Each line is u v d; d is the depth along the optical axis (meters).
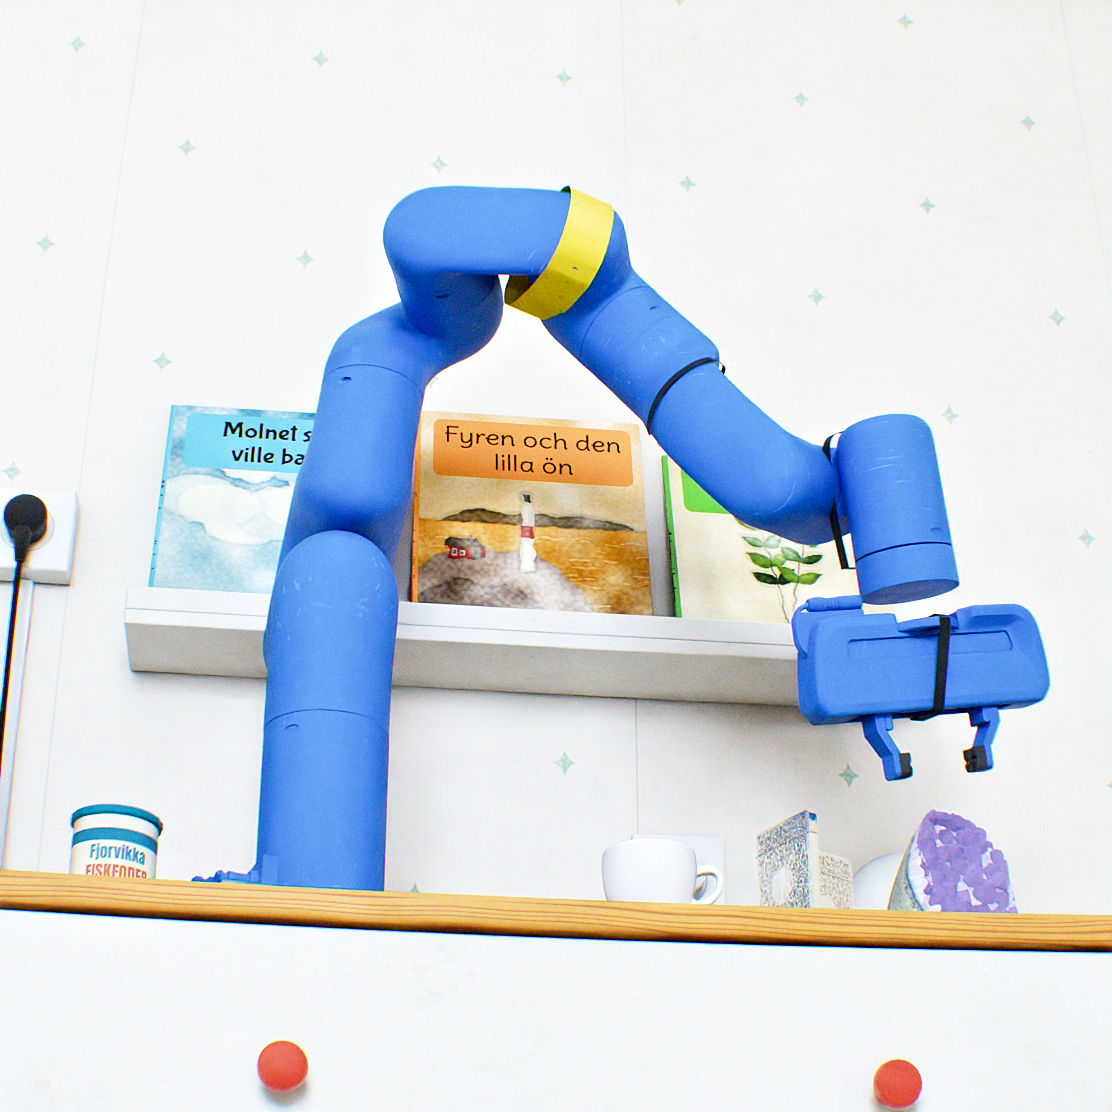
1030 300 2.260
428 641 1.878
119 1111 1.328
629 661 1.915
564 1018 1.395
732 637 1.915
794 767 1.976
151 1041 1.352
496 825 1.913
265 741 1.591
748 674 1.939
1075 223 2.318
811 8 2.414
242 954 1.386
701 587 1.991
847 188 2.297
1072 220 2.320
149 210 2.169
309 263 2.163
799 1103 1.387
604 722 1.972
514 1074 1.373
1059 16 2.463
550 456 2.070
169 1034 1.355
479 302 1.756
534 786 1.934
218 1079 1.346
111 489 2.017
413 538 1.983
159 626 1.853
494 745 1.948
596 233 1.679
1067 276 2.282
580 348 1.737
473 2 2.352
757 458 1.585
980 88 2.391
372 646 1.609
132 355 2.087
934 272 2.260
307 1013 1.374
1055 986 1.447
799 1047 1.405
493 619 1.893
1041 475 2.159
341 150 2.234
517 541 1.995
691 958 1.425
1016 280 2.270
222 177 2.199
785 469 1.578
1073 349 2.238
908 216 2.290
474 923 1.410
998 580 2.095
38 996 1.355
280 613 1.615
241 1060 1.354
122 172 2.187
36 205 2.155
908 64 2.393
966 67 2.403
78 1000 1.357
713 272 2.222
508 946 1.413
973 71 2.402
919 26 2.423
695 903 1.498
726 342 2.183
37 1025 1.346
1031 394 2.204
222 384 2.085
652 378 1.685
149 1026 1.356
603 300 1.718
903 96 2.370
